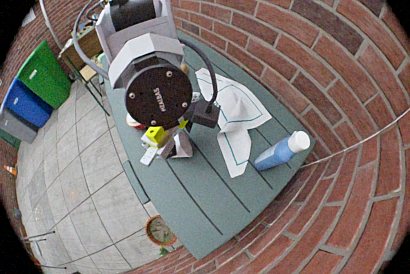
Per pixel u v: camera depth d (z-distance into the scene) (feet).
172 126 0.434
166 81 0.313
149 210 2.511
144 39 0.258
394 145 0.275
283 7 0.729
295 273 0.363
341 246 0.280
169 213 0.906
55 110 3.470
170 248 2.163
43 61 1.546
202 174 1.061
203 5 1.403
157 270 1.355
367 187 0.400
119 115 1.251
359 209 0.356
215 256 1.149
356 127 0.780
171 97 0.353
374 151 0.504
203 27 1.789
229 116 1.271
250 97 1.434
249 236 1.174
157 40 0.284
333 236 0.393
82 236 1.780
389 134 0.367
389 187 0.200
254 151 1.170
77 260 1.230
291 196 1.316
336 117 0.968
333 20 0.457
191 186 1.014
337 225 0.436
